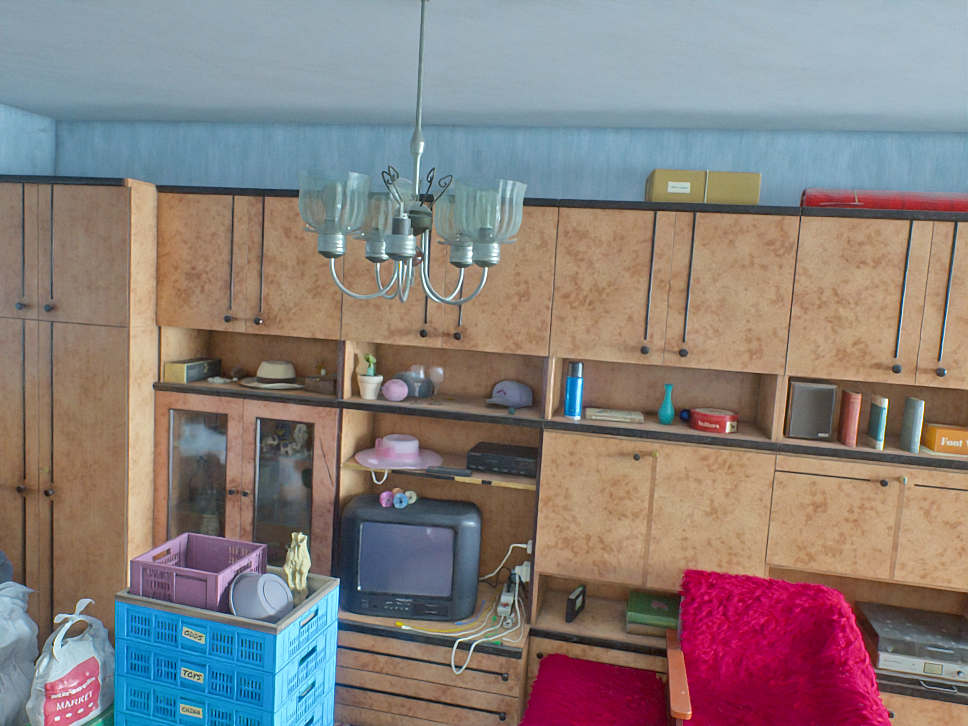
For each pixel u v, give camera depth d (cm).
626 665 296.9
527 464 312.1
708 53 216.3
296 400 316.0
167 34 228.8
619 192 322.5
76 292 314.9
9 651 241.7
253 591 230.8
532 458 312.8
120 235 308.0
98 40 239.2
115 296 311.0
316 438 317.2
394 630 294.2
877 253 264.1
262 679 223.3
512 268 292.7
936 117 272.5
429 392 334.2
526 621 308.9
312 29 216.0
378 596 305.1
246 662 224.6
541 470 297.4
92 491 322.0
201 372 345.0
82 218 311.1
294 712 235.7
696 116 292.5
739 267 274.5
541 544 300.1
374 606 305.5
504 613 311.6
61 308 317.2
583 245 286.0
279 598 236.7
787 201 308.3
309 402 314.8
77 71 280.1
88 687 235.3
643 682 277.9
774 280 272.3
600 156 322.9
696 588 270.8
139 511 328.6
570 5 186.1
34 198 315.3
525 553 343.4
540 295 291.2
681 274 279.1
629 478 290.1
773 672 260.6
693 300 279.0
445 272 299.1
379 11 198.2
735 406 317.6
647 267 281.6
